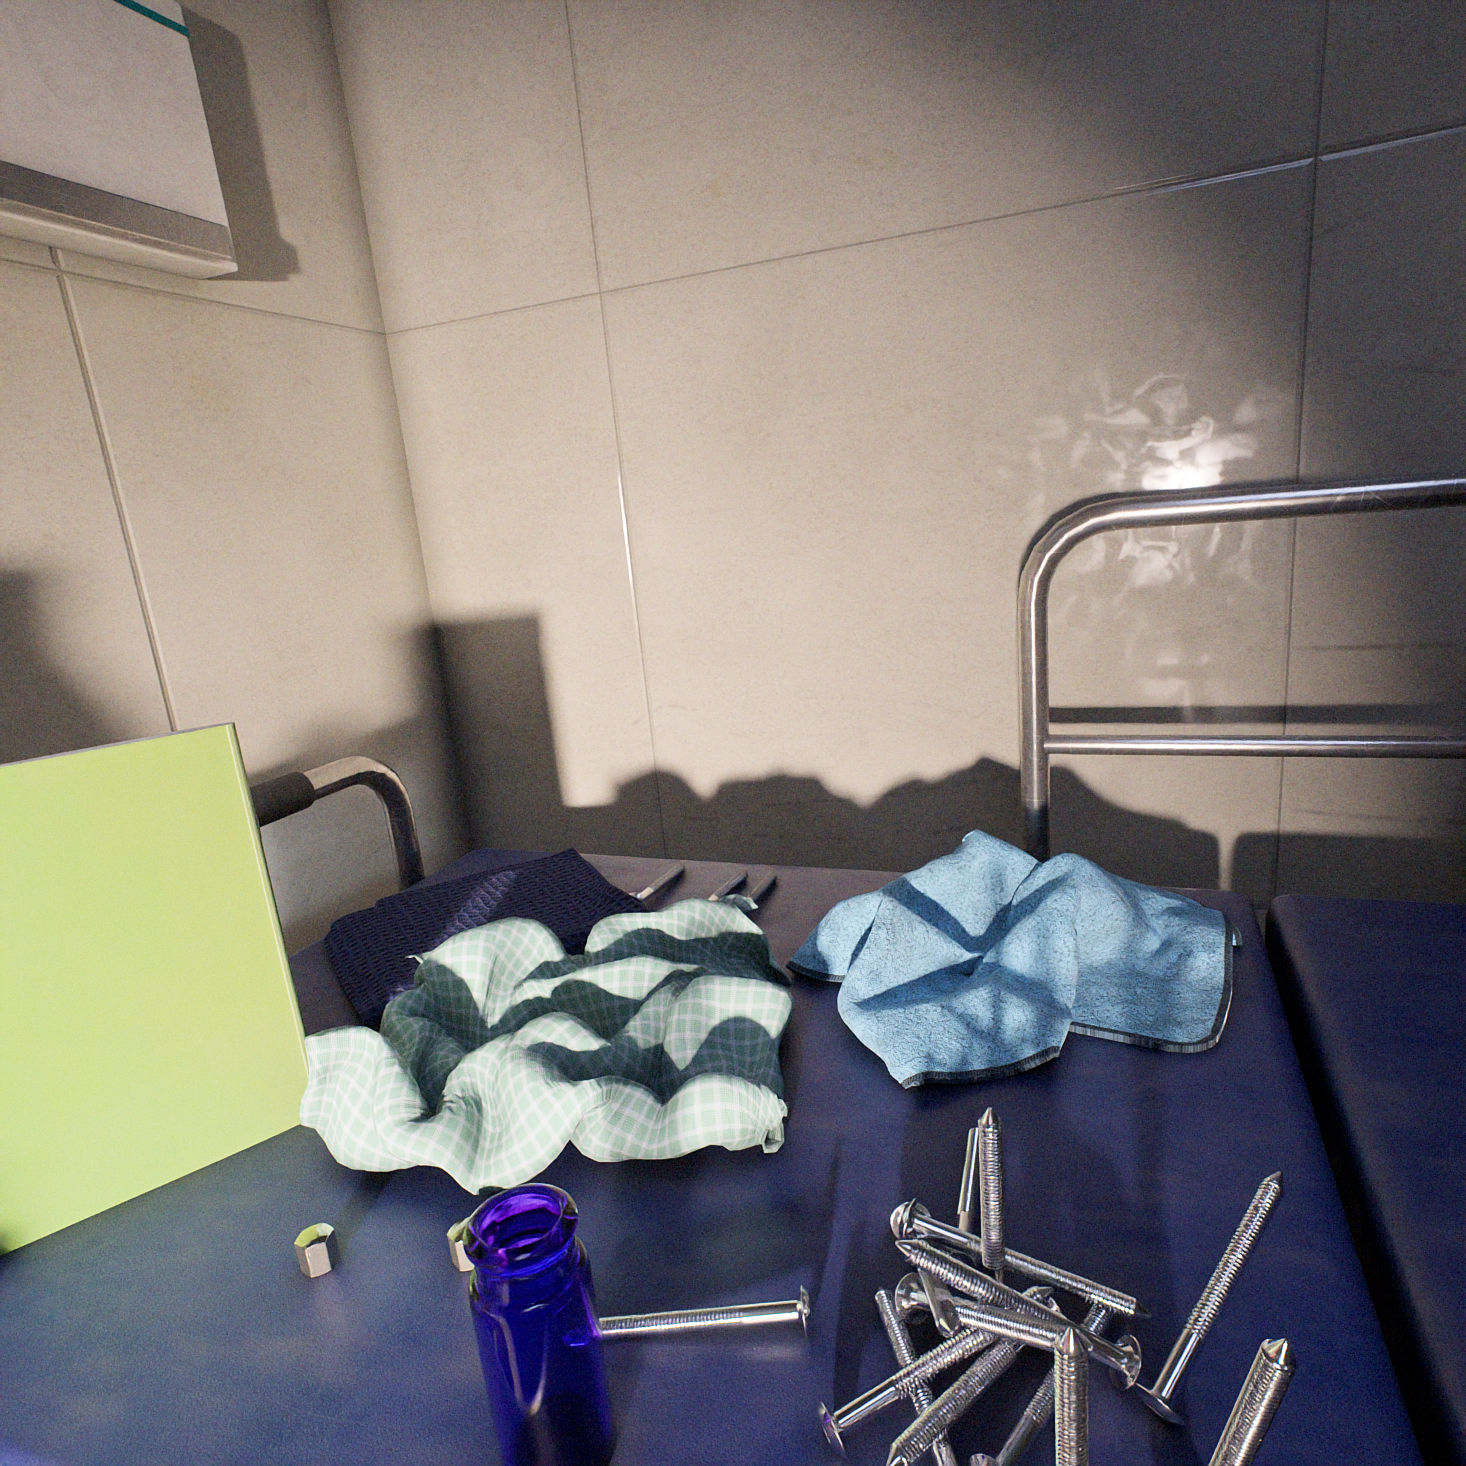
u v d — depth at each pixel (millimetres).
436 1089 457
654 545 958
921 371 824
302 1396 329
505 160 907
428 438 1020
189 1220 421
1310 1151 403
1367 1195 386
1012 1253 336
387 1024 490
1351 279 700
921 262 801
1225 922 569
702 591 953
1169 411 764
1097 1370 311
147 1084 436
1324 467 737
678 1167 427
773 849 1002
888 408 842
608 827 1070
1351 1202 403
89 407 719
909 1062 470
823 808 968
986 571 849
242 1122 465
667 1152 403
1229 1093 443
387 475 1010
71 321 707
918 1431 276
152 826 423
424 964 506
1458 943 558
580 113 870
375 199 967
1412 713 759
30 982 403
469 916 698
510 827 1120
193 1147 453
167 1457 312
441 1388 327
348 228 955
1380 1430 286
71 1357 355
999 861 599
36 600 685
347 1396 327
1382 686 762
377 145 951
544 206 905
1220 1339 318
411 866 858
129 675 749
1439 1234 353
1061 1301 339
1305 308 714
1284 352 726
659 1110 416
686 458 922
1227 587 783
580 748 1055
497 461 997
